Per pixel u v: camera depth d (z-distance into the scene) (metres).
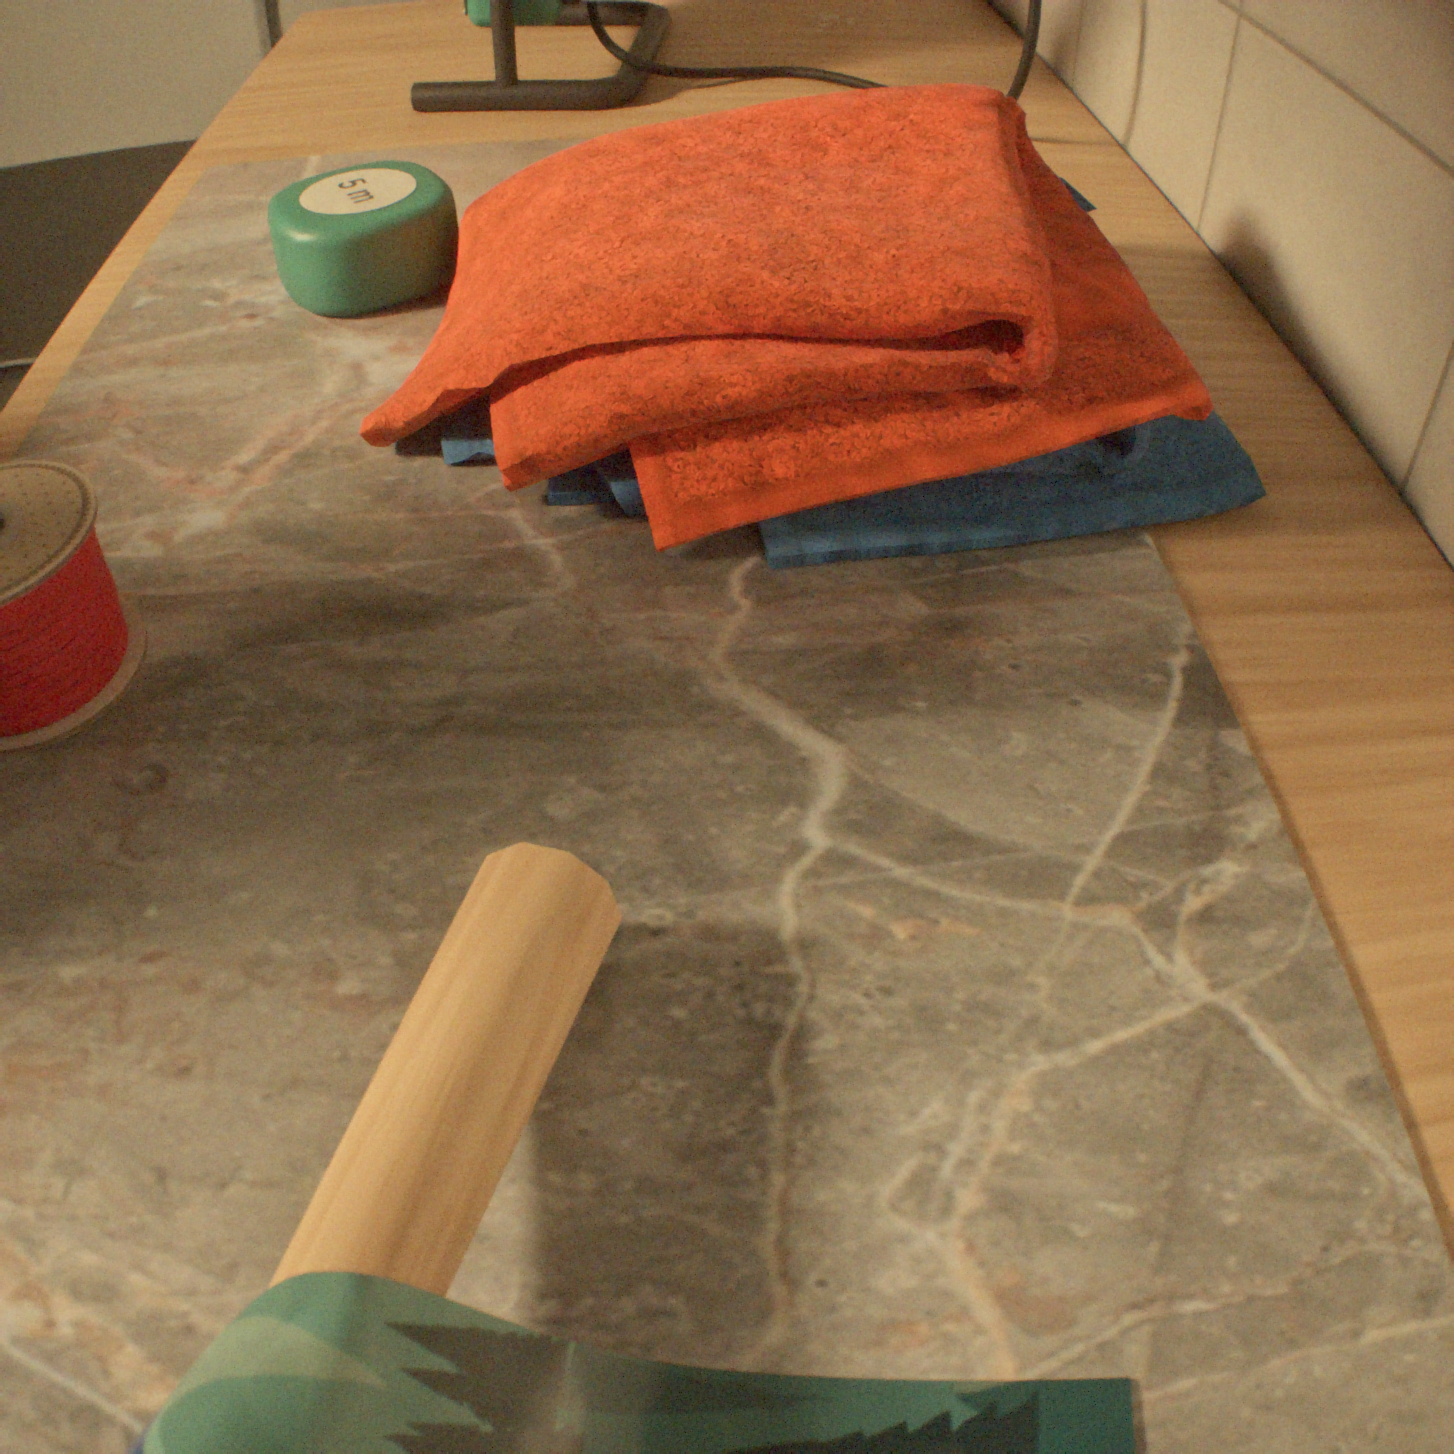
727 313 0.334
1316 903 0.264
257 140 0.606
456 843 0.278
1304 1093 0.231
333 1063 0.238
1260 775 0.291
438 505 0.366
